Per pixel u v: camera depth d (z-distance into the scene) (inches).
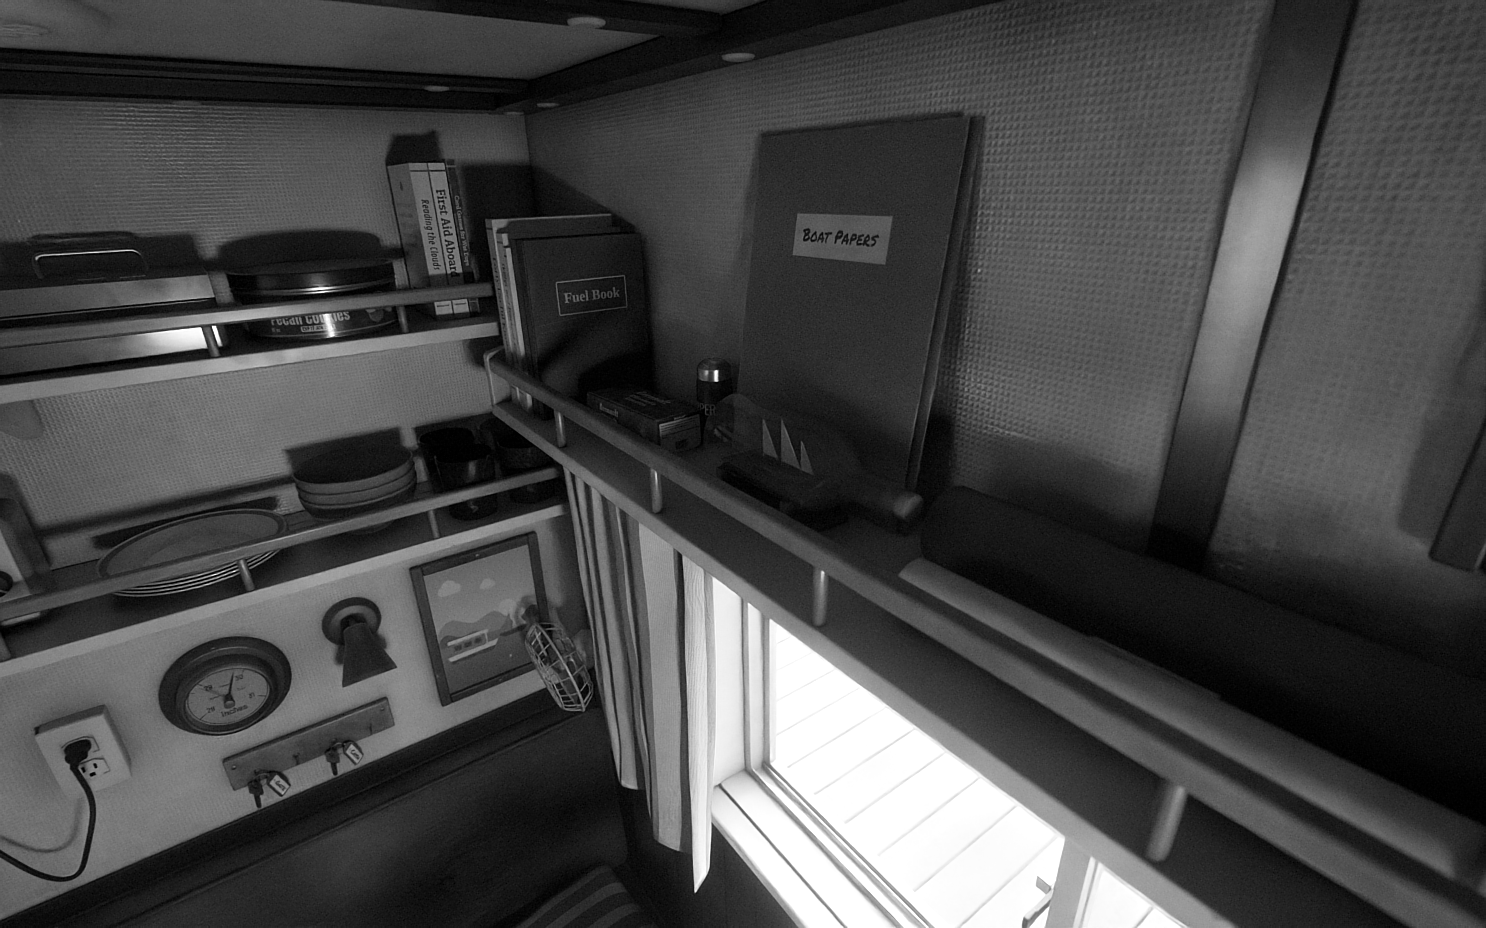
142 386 35.26
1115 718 11.20
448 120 39.60
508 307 33.25
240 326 36.61
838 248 22.54
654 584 32.60
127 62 26.16
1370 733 11.83
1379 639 14.01
